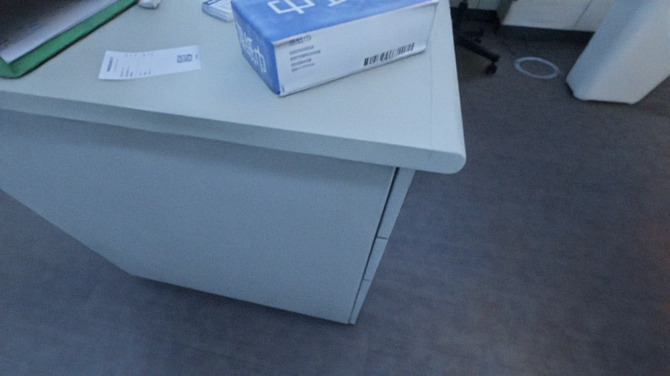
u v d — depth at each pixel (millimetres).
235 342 824
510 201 1112
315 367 784
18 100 285
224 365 790
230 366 788
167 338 832
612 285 911
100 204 504
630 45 1253
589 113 1431
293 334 835
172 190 405
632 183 1159
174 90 274
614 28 1295
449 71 289
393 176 305
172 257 667
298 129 238
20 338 837
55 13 362
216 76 288
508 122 1396
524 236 1020
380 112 250
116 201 478
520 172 1201
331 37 242
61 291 919
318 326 847
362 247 420
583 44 1854
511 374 770
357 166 283
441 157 227
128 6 398
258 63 260
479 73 1661
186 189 394
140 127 278
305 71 254
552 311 866
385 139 229
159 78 287
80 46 329
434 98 262
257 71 277
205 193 392
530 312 865
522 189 1147
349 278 531
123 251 716
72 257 990
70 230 669
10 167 461
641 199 1111
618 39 1271
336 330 840
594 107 1459
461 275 936
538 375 768
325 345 817
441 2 395
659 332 828
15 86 281
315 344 819
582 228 1037
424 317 859
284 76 246
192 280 803
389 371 777
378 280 929
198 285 836
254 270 614
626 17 1237
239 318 863
